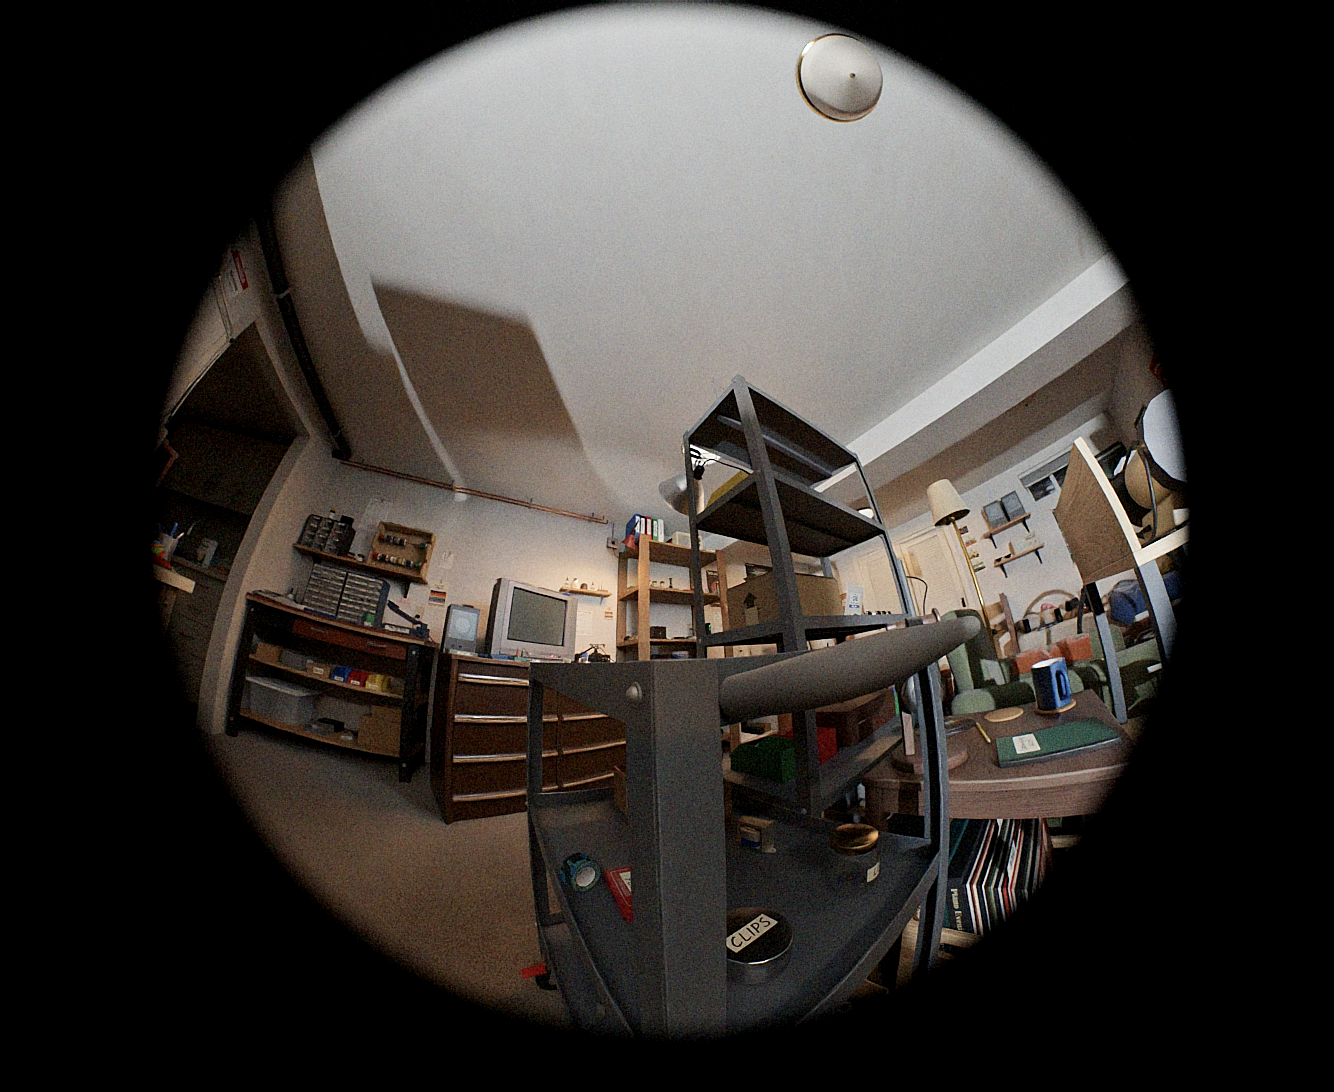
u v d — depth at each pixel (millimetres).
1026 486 1902
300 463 1189
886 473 1878
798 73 299
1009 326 905
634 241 869
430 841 596
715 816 97
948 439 1508
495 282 935
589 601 2494
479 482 2202
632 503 2604
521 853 693
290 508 1160
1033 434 1590
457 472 2060
